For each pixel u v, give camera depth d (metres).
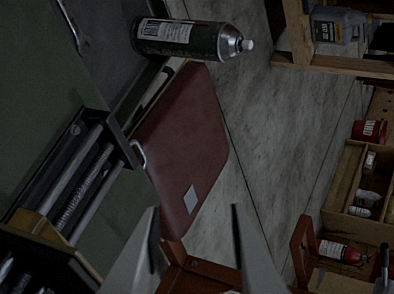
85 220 0.778
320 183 4.274
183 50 0.898
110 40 0.895
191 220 1.472
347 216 4.292
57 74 0.732
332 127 4.310
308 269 1.837
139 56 0.974
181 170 1.375
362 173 4.671
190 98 1.352
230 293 2.966
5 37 0.644
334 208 4.424
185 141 1.368
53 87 0.729
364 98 5.204
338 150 4.621
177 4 2.004
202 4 2.167
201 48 0.877
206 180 1.510
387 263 1.640
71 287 0.643
